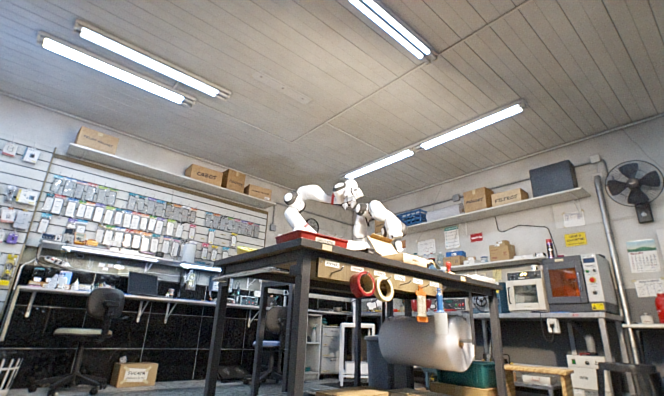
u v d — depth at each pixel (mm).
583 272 3617
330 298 5786
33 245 3495
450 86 3263
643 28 2582
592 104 3426
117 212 4021
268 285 2499
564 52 2826
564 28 2610
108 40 2823
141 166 4085
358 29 2695
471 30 2661
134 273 3850
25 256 3452
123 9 2613
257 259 1623
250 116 3853
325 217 6084
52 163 3758
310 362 4819
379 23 2548
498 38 2721
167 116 3916
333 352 4872
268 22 2667
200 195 4717
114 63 3134
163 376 3981
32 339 3348
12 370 2929
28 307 3375
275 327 3994
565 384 2051
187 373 4147
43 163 3642
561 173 3868
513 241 4298
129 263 4018
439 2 2449
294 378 1222
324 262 1409
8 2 2593
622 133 3734
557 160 4149
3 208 3364
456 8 2488
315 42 2832
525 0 2409
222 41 2862
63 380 3040
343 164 4855
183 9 2593
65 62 3167
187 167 4708
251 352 4708
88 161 3978
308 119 3862
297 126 4001
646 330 2845
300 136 4205
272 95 3495
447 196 5146
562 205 3994
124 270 3971
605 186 3531
